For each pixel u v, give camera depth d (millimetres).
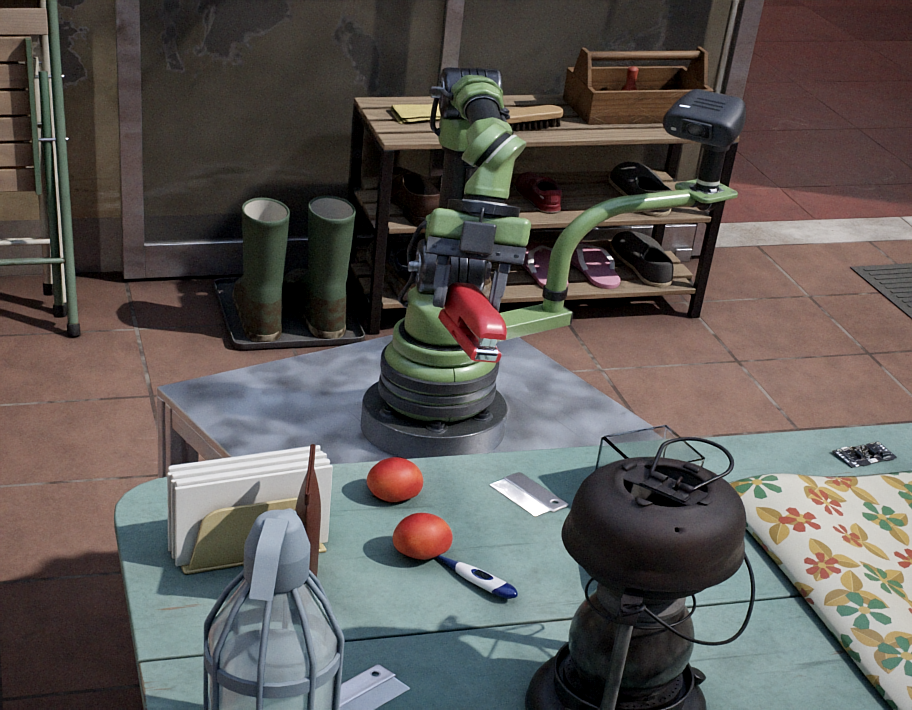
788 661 1517
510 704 1435
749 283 3842
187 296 3569
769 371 3450
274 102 3438
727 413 3274
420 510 1701
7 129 3222
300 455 1582
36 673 2419
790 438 1892
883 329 3672
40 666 2433
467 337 1589
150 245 3563
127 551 1599
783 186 4422
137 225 3524
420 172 3627
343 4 3342
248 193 3556
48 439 3003
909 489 1801
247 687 1232
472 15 3426
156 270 3604
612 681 1299
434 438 1974
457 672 1469
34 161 3241
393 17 3386
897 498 1782
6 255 3567
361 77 3451
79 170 3485
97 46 3328
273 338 3395
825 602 1579
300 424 2056
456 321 1617
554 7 3460
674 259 3738
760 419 3262
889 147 4765
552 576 1612
